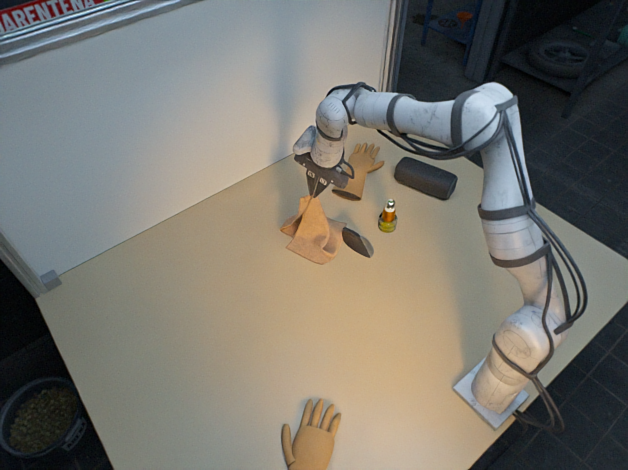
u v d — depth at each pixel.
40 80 1.027
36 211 1.206
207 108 1.353
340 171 1.145
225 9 1.205
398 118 0.832
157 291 1.325
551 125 3.109
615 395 1.913
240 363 1.174
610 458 1.757
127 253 1.420
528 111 3.219
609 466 1.739
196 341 1.218
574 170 2.812
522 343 0.843
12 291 1.916
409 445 1.035
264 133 1.559
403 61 3.704
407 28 4.069
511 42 3.410
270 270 1.363
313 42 1.458
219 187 1.576
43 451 1.609
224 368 1.166
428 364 1.158
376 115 0.871
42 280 1.317
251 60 1.351
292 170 1.650
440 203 1.523
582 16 3.743
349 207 1.523
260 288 1.322
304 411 1.072
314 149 1.089
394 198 1.544
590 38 3.505
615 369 1.986
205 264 1.384
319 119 0.969
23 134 1.072
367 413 1.083
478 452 1.021
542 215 1.477
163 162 1.368
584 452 1.773
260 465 1.016
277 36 1.358
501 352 0.909
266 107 1.495
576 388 1.937
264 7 1.274
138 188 1.367
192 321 1.257
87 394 1.131
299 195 1.566
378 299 1.287
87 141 1.181
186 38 1.184
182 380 1.148
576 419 1.854
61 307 1.298
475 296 1.285
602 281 1.306
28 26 0.951
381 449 1.031
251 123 1.496
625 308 2.179
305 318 1.254
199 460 1.026
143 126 1.256
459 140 0.746
